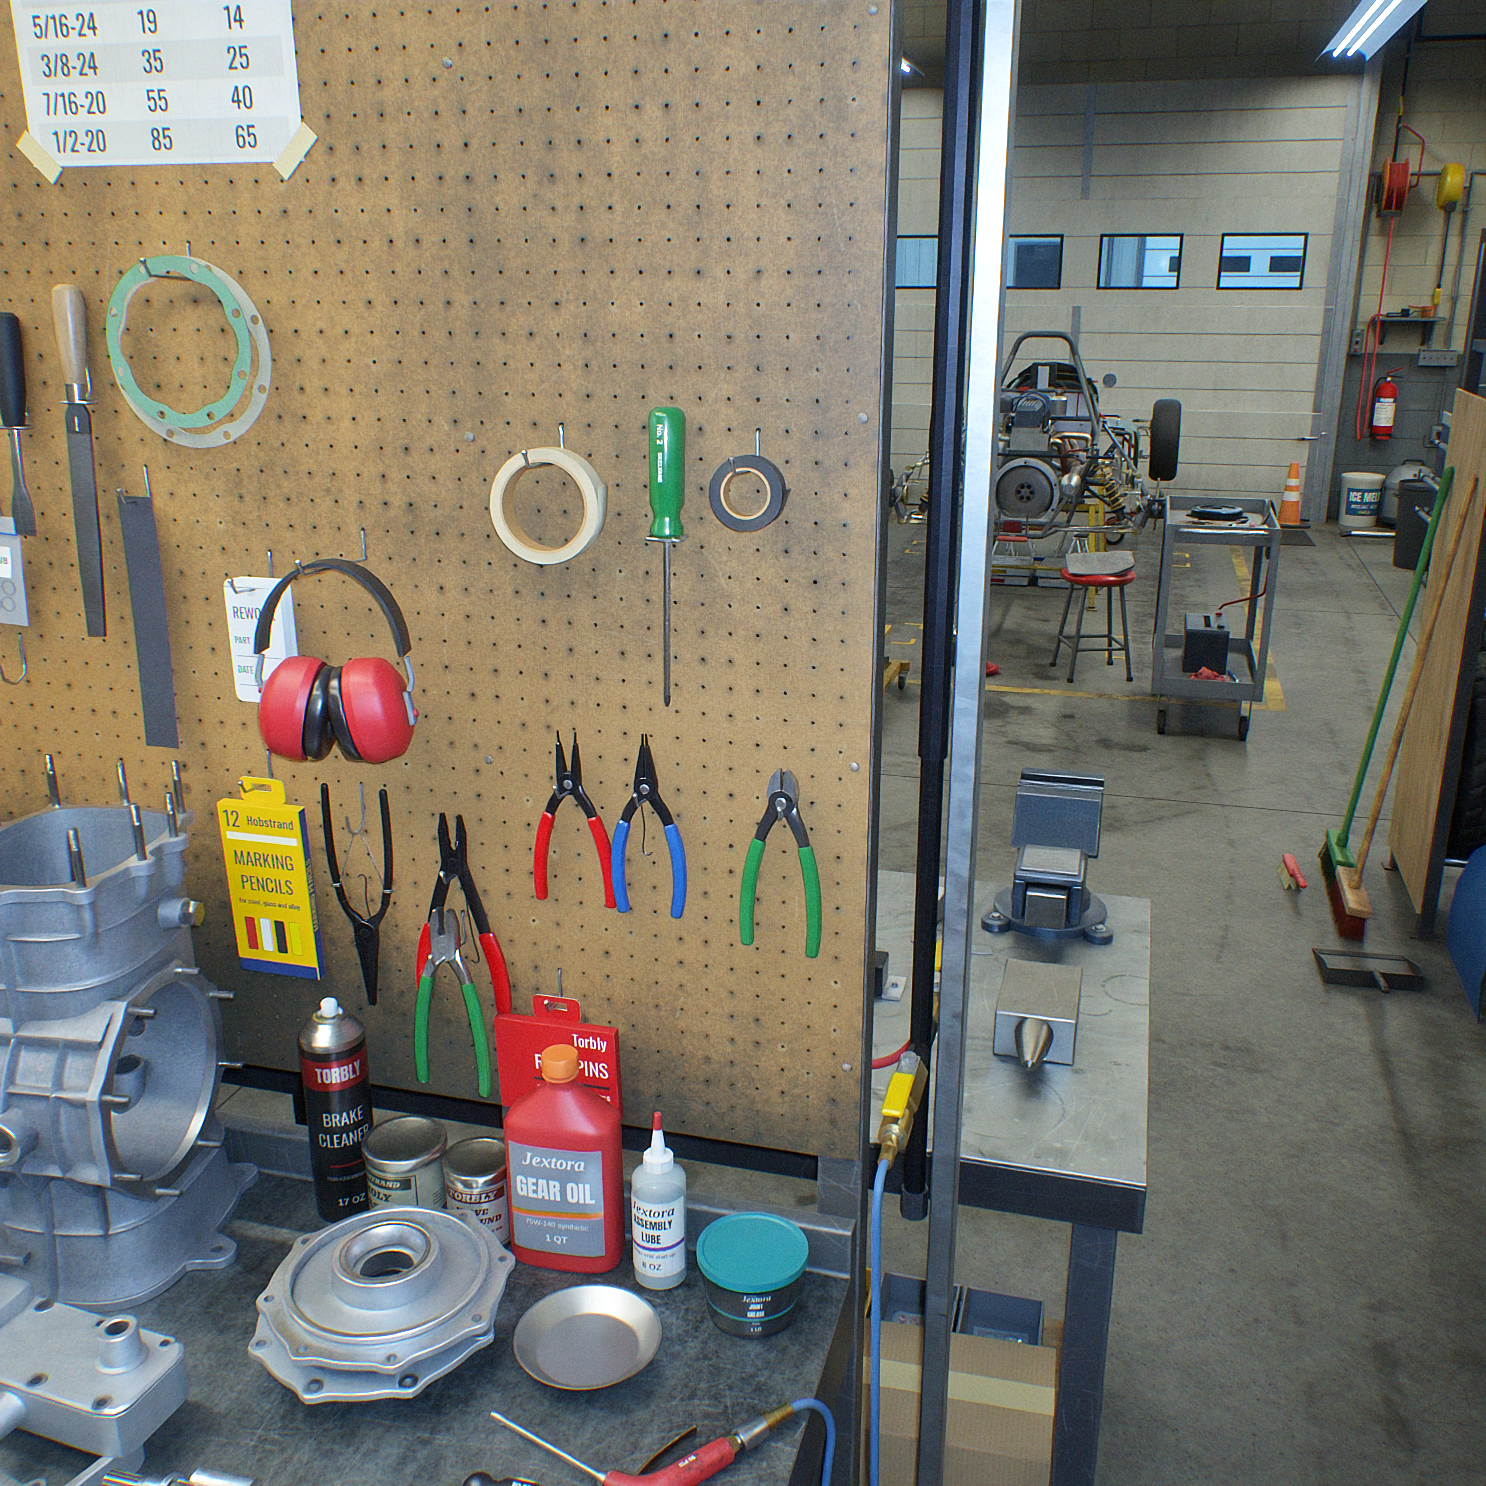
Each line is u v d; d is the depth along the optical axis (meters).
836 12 1.094
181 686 1.444
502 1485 1.133
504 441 1.272
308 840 1.438
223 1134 1.500
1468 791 3.956
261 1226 1.480
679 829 1.341
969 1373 1.896
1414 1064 3.470
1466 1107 3.293
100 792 1.513
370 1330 1.242
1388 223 10.226
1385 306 10.388
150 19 1.241
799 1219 1.411
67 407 1.382
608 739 1.333
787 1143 1.414
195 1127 1.435
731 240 1.166
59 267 1.338
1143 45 10.301
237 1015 1.555
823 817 1.298
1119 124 10.435
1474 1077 3.414
